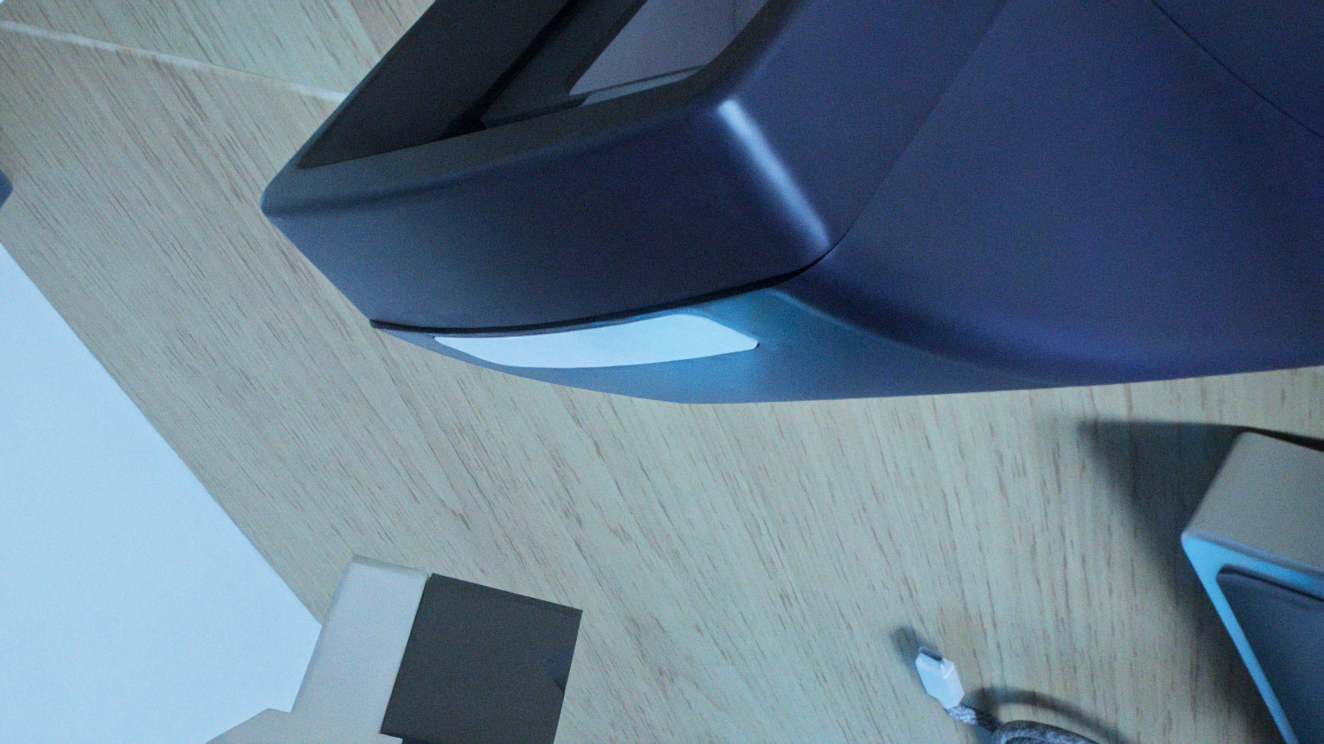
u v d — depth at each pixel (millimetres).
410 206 193
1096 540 514
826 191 167
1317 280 208
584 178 174
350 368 681
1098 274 188
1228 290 199
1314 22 208
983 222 179
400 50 230
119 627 903
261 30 504
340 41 490
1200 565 433
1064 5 185
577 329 194
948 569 578
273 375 726
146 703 936
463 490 730
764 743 810
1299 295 206
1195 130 196
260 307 674
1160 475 468
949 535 558
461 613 125
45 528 843
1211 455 447
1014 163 181
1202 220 197
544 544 737
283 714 116
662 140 165
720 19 235
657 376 206
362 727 116
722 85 161
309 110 531
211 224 632
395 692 119
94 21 546
